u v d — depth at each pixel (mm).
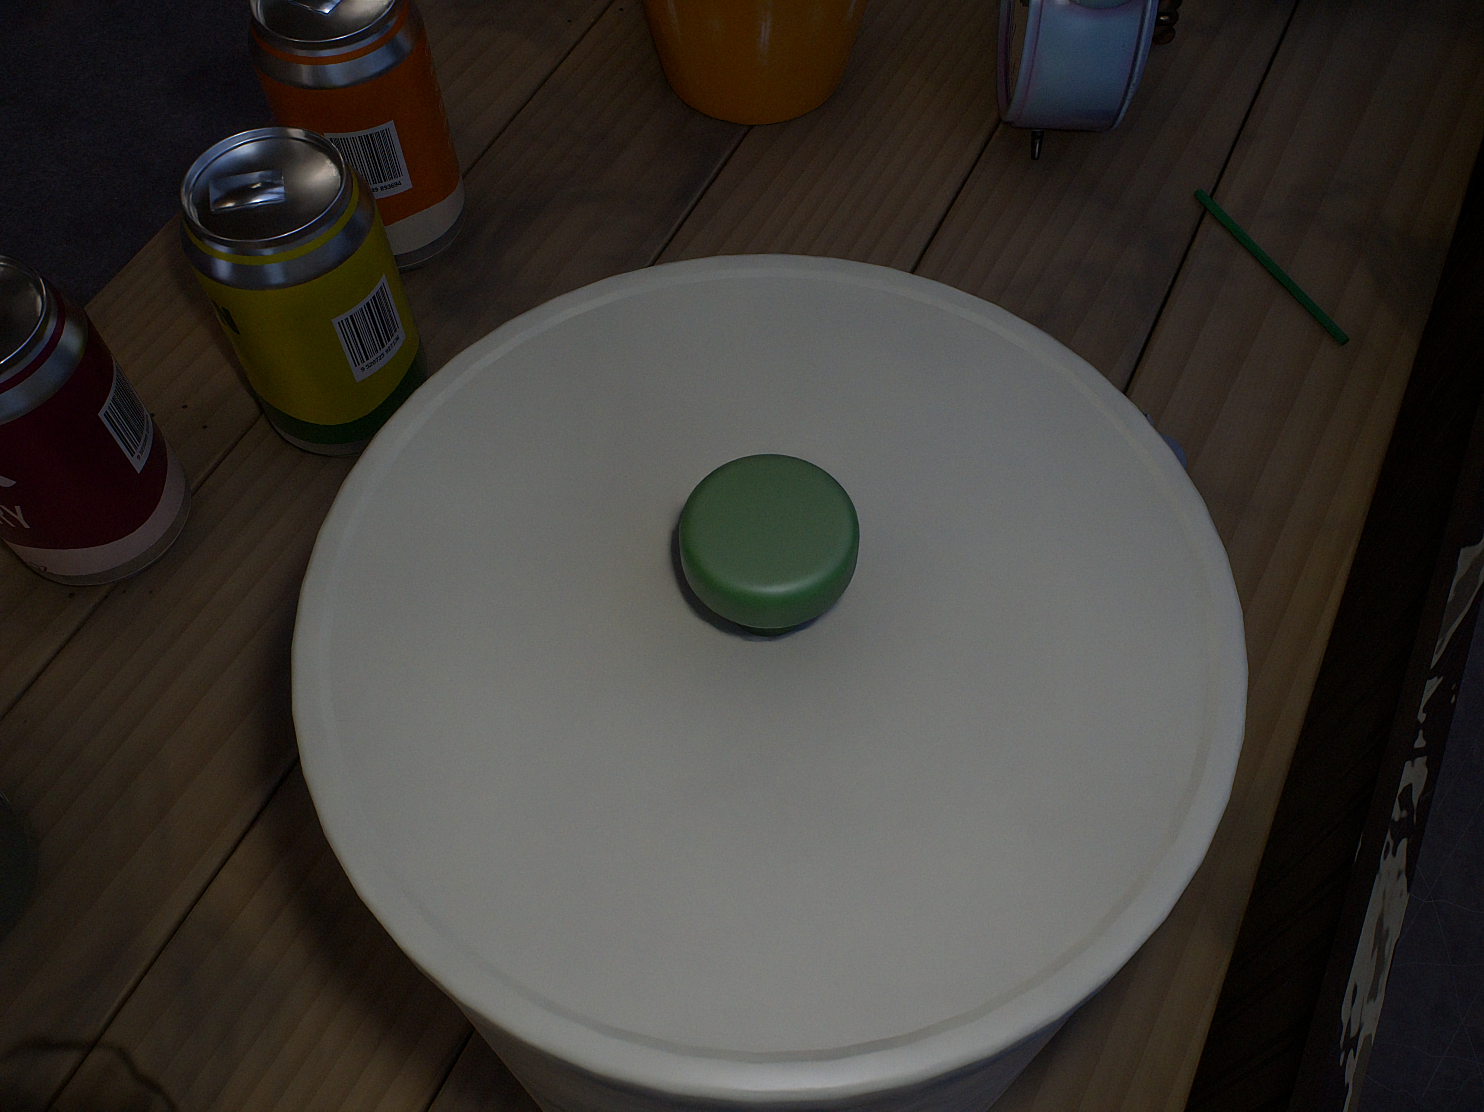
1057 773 255
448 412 299
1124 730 259
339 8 498
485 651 268
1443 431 850
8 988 431
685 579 277
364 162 526
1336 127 635
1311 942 657
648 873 245
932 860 246
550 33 673
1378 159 624
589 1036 229
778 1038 230
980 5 683
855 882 244
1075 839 248
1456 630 410
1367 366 561
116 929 441
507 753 257
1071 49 557
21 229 1763
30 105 1887
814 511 250
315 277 447
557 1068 252
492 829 249
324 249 445
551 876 245
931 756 256
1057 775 254
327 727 259
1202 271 588
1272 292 582
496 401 301
